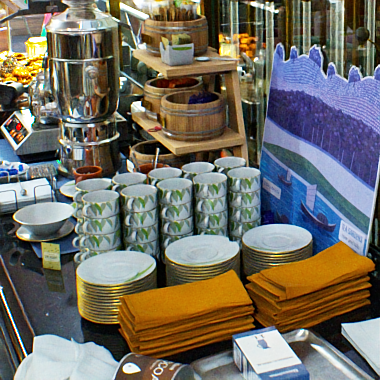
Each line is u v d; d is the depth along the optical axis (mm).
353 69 2108
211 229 2175
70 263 2187
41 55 3981
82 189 2152
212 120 2442
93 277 1890
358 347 1799
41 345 1666
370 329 1862
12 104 3246
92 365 1612
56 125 3023
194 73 2410
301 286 1857
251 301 1827
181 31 2498
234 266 1996
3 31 4497
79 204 2108
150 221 2081
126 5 4459
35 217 2383
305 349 1795
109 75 2742
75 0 2686
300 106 2337
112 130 2816
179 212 2119
